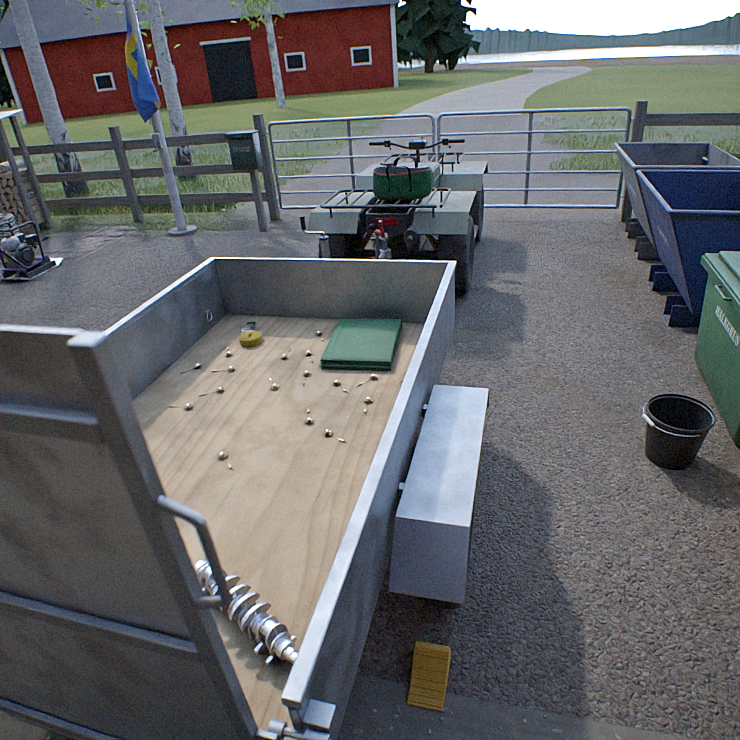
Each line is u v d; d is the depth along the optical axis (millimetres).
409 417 1635
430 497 1475
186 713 898
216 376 2386
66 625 793
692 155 4864
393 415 1487
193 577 651
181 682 833
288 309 2849
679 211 2971
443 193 4122
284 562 1479
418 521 1409
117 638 767
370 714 1576
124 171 6674
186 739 968
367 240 4266
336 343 2471
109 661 866
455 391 1914
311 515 1625
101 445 564
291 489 1729
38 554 733
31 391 549
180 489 1764
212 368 2451
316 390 2228
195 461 1885
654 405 2442
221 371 2422
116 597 737
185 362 2520
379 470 1297
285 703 848
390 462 1411
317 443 1925
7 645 962
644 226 4621
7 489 664
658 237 3863
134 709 956
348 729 1543
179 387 2328
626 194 5373
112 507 621
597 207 5553
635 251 4714
